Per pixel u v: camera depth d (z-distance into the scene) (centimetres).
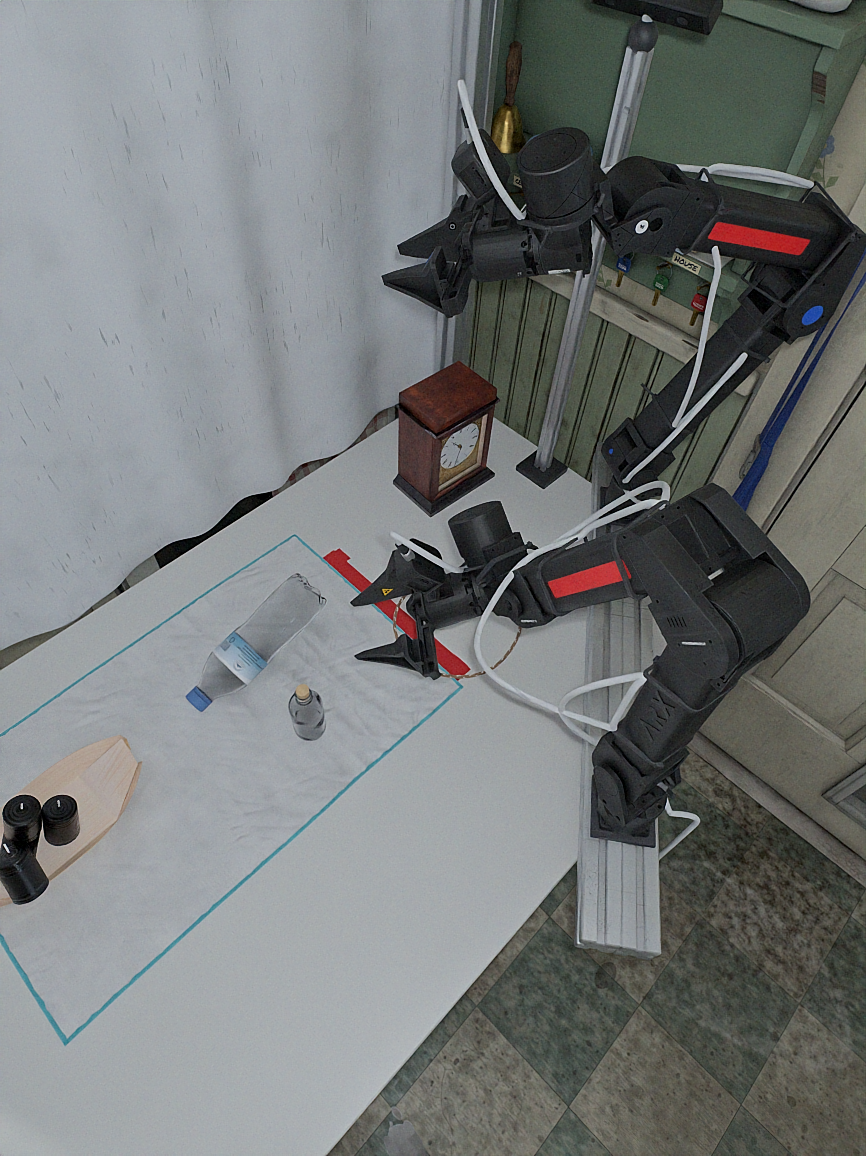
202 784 84.3
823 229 71.9
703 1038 140.0
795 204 72.9
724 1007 143.2
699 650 49.3
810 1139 131.5
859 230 72.0
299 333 96.5
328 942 75.2
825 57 74.1
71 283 71.3
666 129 98.9
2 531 80.5
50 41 57.4
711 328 112.4
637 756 66.4
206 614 97.8
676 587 48.4
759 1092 135.3
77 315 73.8
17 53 56.6
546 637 97.9
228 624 97.0
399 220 97.9
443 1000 72.5
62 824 76.0
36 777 81.2
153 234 74.0
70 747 86.2
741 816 165.7
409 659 77.3
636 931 73.3
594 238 83.7
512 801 84.6
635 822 74.0
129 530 97.1
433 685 92.9
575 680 94.3
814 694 142.3
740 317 83.2
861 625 125.1
